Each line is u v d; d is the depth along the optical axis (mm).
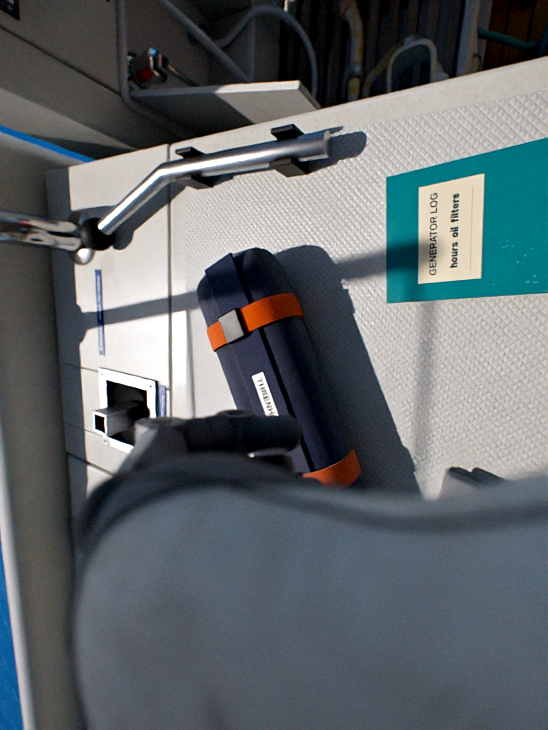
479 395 297
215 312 348
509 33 963
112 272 520
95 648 52
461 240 277
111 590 51
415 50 663
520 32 951
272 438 129
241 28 720
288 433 130
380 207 314
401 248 300
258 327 323
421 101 288
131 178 470
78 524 64
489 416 295
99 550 55
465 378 300
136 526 52
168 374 491
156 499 54
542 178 246
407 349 321
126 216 452
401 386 329
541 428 278
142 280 489
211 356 443
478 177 265
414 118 291
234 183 388
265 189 370
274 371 321
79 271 561
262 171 369
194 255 433
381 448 348
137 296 499
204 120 551
